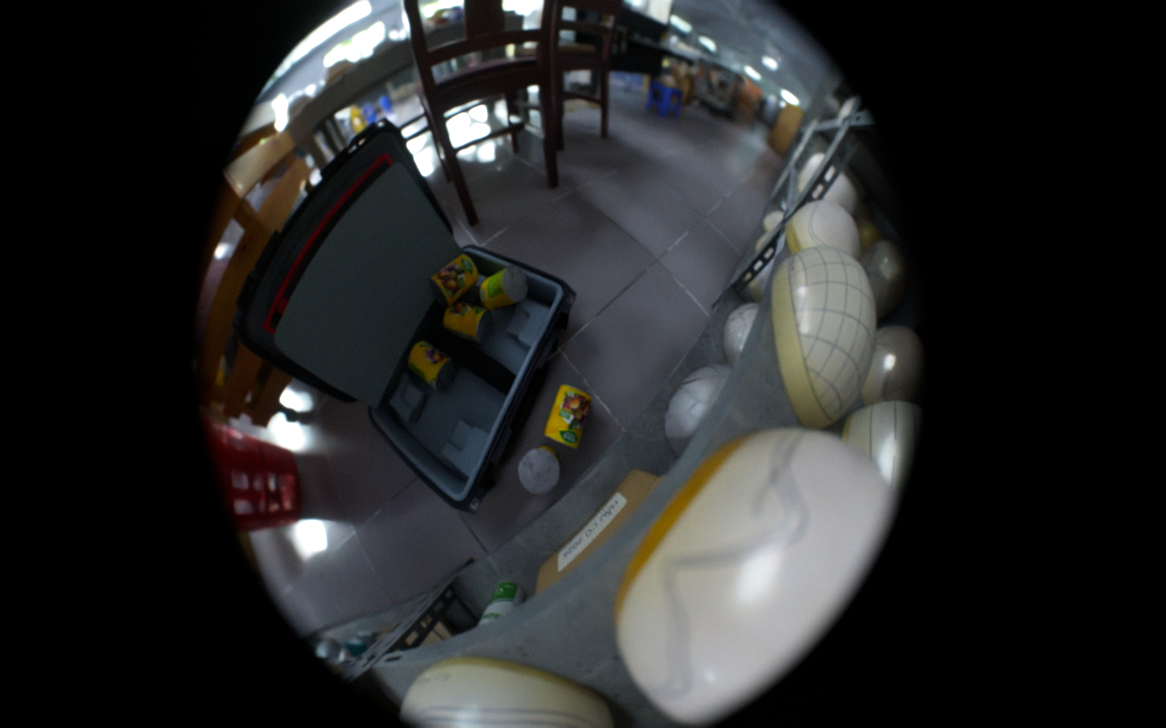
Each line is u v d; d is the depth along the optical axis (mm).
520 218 697
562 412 410
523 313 509
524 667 62
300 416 425
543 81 422
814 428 109
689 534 74
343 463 398
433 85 288
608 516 279
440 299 457
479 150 933
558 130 792
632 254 641
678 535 80
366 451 422
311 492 334
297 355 206
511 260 510
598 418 475
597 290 591
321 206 204
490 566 290
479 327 470
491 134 623
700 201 783
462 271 454
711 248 672
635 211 720
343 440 423
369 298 333
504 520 393
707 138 1200
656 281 606
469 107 959
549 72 402
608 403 487
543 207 718
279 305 165
